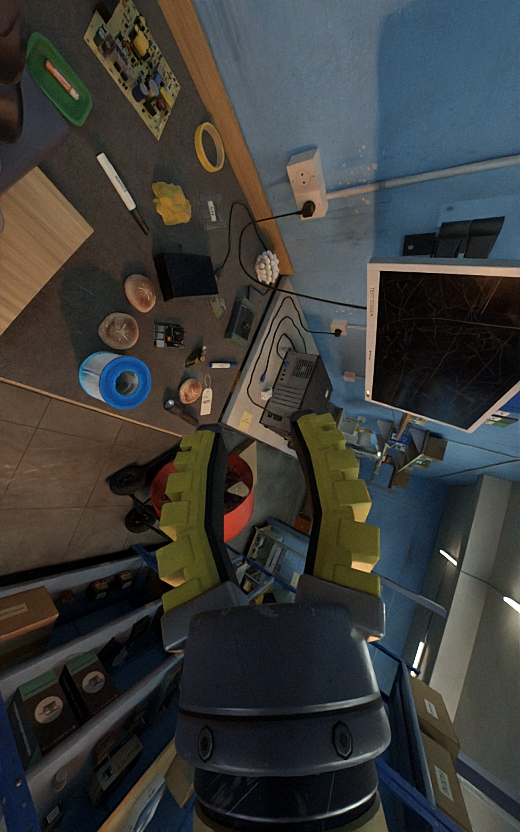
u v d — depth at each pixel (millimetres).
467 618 2523
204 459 105
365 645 54
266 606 52
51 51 304
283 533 3786
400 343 500
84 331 448
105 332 466
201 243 618
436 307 387
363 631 54
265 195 692
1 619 874
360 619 55
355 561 72
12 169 196
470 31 330
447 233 441
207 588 67
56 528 1217
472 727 2029
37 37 288
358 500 78
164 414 665
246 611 51
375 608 56
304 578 63
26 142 197
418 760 964
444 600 3472
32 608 965
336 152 541
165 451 1743
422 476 5090
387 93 422
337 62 409
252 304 816
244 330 816
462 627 2517
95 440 1292
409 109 431
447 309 379
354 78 420
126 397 457
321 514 79
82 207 393
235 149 592
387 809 941
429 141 462
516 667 1803
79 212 391
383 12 343
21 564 1113
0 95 118
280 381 1117
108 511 1460
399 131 465
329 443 99
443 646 2535
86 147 374
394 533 5137
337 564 66
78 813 666
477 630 2456
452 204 547
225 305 756
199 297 606
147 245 504
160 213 496
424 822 790
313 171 564
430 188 535
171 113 467
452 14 323
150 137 448
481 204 524
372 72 405
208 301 693
